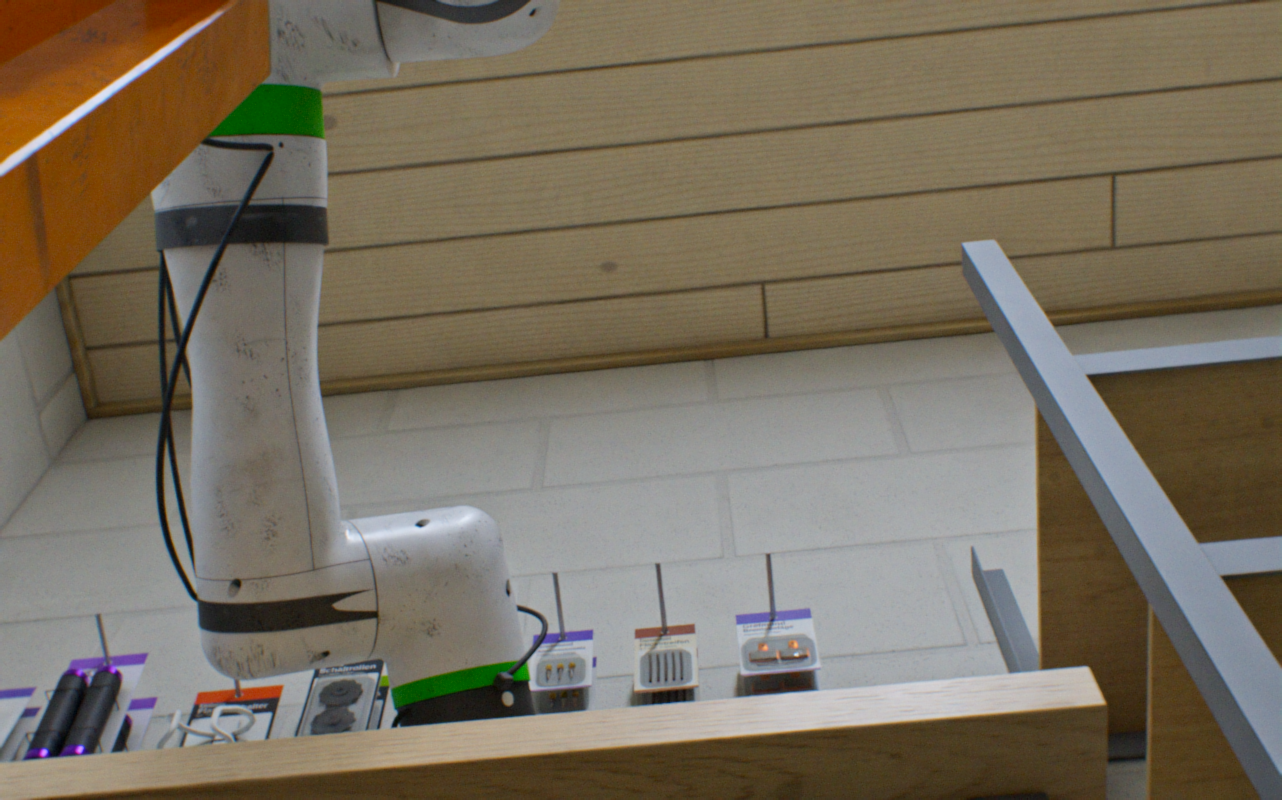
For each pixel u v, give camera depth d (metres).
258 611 1.157
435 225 2.612
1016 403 2.383
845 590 1.941
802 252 2.630
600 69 2.522
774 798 0.819
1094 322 2.643
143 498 2.388
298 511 1.165
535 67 2.519
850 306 2.664
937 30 2.500
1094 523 1.527
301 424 1.173
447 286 2.650
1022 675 0.829
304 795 0.818
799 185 2.589
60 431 2.588
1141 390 1.478
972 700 0.814
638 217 2.608
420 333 2.680
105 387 2.714
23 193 0.394
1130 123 2.553
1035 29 2.499
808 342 2.652
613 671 1.829
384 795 0.818
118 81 0.468
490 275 2.643
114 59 0.493
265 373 1.159
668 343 2.687
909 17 2.492
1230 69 2.522
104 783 0.824
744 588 1.969
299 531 1.165
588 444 2.404
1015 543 2.003
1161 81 2.528
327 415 2.611
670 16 2.491
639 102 2.539
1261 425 1.491
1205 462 1.504
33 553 2.256
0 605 2.124
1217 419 1.488
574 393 2.590
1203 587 1.084
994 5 2.485
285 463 1.161
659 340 2.685
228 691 1.824
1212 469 1.507
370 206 2.601
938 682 0.831
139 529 2.293
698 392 2.542
